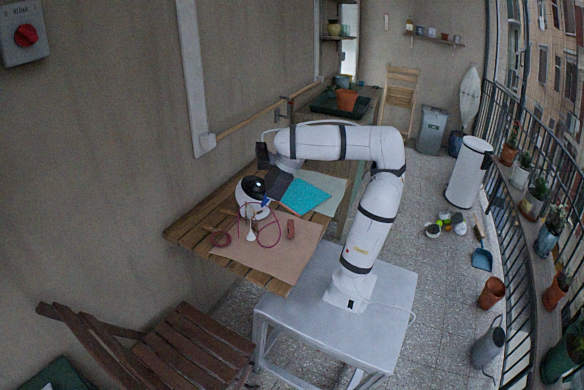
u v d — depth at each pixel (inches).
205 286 49.89
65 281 25.24
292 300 30.85
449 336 37.12
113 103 25.33
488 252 49.97
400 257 59.50
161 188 33.94
